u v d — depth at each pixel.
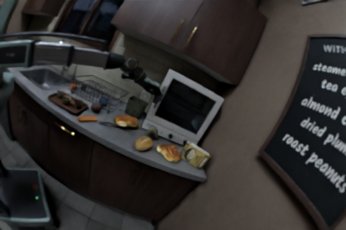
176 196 0.803
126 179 0.730
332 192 0.085
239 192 0.445
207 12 0.665
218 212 0.477
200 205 0.622
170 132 0.897
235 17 0.674
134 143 0.696
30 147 0.638
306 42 0.291
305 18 0.287
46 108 0.512
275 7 0.565
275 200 0.274
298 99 0.329
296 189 0.208
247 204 0.371
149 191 0.773
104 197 0.801
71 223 0.548
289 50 0.432
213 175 0.675
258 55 0.706
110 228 0.736
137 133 0.808
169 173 0.723
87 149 0.650
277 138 0.377
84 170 0.704
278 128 0.388
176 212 0.793
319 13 0.169
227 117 0.820
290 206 0.208
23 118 0.550
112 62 0.430
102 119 0.730
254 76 0.691
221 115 0.905
